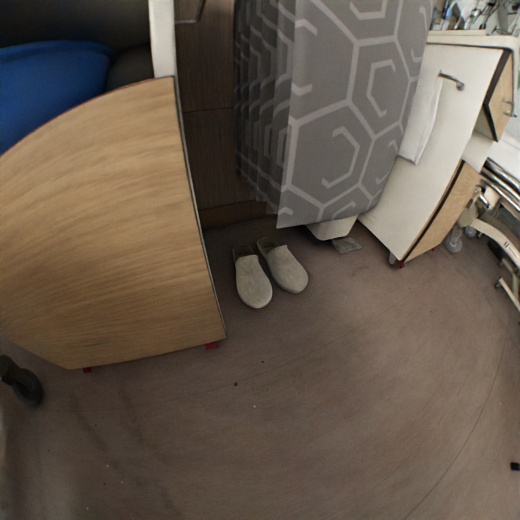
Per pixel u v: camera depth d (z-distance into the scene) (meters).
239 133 0.311
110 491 0.172
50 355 0.232
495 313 0.451
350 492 0.204
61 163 0.074
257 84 0.188
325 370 0.416
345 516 0.159
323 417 0.342
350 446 0.286
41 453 0.160
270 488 0.237
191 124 0.438
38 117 0.077
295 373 0.415
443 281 0.599
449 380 0.334
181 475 0.248
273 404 0.368
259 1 0.077
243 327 0.495
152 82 0.066
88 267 0.146
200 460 0.278
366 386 0.379
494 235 0.422
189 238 0.169
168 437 0.305
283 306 0.538
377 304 0.537
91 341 0.242
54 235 0.106
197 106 0.401
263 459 0.285
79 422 0.274
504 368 0.266
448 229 0.557
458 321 0.464
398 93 0.128
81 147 0.075
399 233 0.538
